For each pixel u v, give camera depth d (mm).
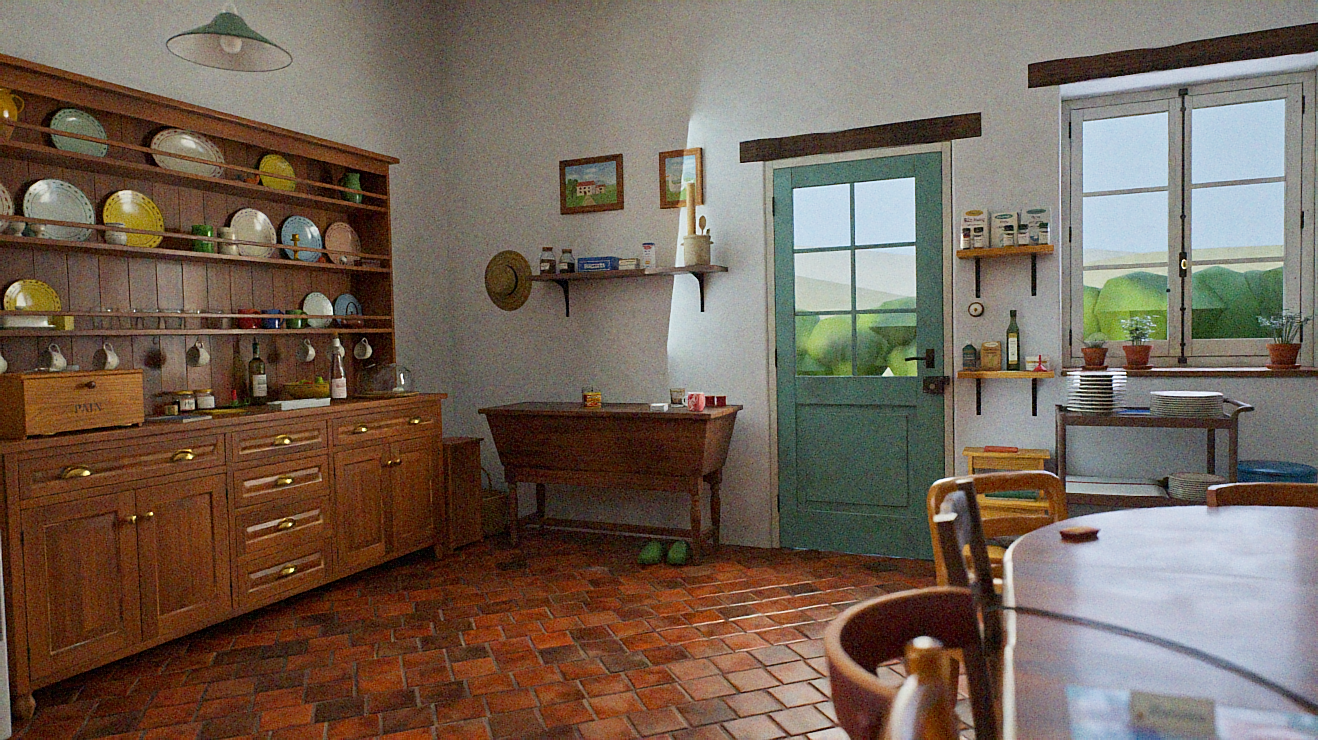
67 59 3250
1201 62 3637
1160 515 1854
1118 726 886
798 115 4383
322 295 4379
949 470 4158
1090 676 1015
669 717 2567
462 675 2925
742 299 4558
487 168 5207
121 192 3411
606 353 4922
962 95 4047
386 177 4523
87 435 2792
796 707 2628
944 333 4137
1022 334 3987
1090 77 3814
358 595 3891
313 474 3703
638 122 4765
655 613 3544
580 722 2555
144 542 2996
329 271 4392
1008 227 3834
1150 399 3498
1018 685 995
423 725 2554
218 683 2908
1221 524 1759
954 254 4099
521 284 5117
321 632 3406
